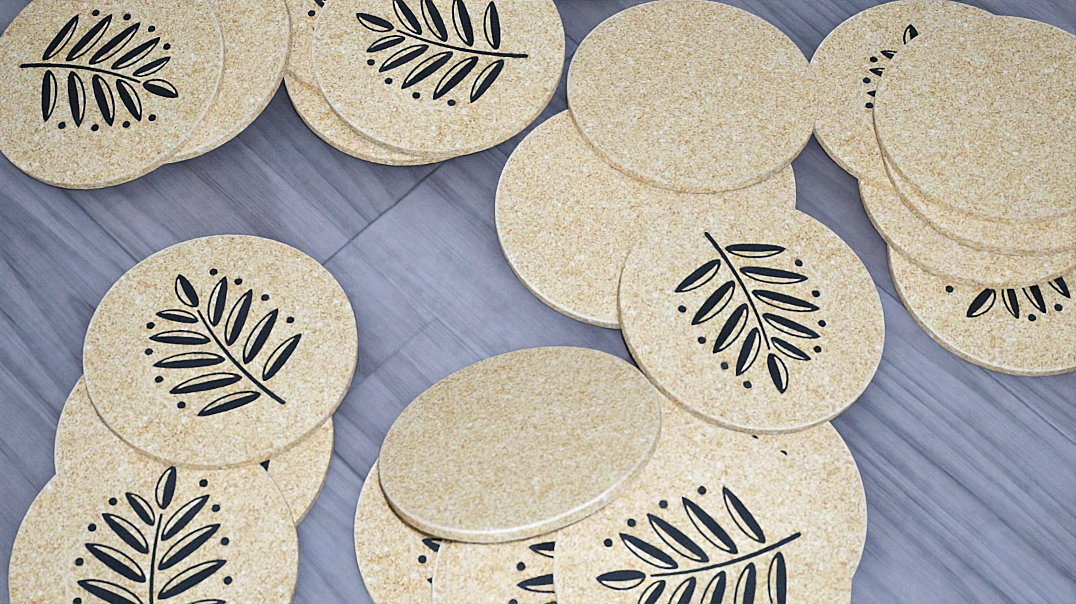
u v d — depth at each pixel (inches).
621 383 24.15
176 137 26.48
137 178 26.94
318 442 24.77
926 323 25.73
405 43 27.10
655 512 23.20
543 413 23.99
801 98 27.15
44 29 27.71
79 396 25.06
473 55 27.01
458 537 22.43
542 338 25.75
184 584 23.64
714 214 26.02
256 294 25.71
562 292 25.69
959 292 25.98
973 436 25.10
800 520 23.25
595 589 22.78
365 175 27.00
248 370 24.99
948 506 24.61
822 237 26.09
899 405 25.31
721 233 25.86
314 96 27.04
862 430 25.12
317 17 27.52
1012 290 26.00
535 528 22.14
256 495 24.18
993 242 25.54
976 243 25.60
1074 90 26.73
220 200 26.77
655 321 24.90
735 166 26.30
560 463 23.00
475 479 23.14
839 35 28.07
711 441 23.61
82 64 27.31
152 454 24.21
